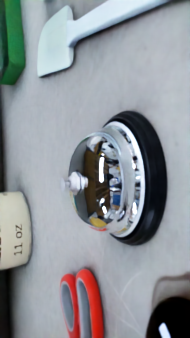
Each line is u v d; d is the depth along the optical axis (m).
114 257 0.264
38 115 0.400
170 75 0.202
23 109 0.449
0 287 0.548
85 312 0.297
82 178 0.211
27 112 0.435
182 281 0.199
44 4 0.372
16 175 0.488
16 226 0.422
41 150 0.395
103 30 0.266
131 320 0.247
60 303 0.363
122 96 0.246
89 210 0.209
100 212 0.206
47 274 0.393
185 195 0.195
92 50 0.282
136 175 0.206
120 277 0.257
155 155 0.207
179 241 0.200
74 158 0.222
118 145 0.208
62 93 0.338
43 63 0.360
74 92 0.314
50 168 0.373
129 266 0.246
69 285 0.314
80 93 0.304
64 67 0.321
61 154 0.345
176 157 0.200
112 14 0.240
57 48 0.323
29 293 0.456
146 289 0.230
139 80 0.228
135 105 0.233
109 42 0.259
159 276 0.217
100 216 0.207
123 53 0.243
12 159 0.503
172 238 0.205
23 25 0.438
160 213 0.209
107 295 0.275
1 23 0.424
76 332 0.307
